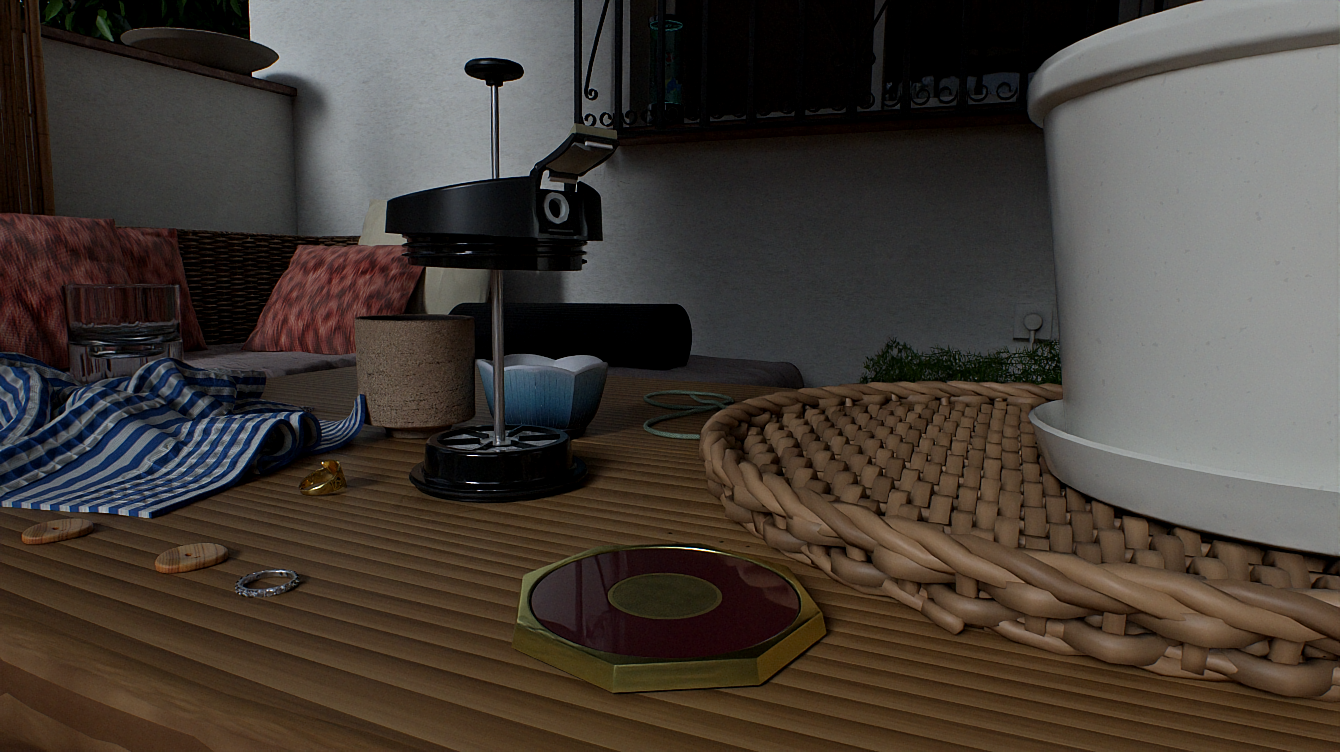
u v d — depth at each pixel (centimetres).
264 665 22.8
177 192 243.8
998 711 20.9
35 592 27.5
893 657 23.8
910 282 201.4
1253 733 19.8
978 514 32.8
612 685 21.3
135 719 21.5
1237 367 27.9
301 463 46.5
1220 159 27.0
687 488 42.3
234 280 234.9
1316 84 24.6
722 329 223.8
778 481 31.3
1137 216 30.0
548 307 185.9
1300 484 26.1
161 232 207.9
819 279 210.9
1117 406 32.4
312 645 24.1
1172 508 29.6
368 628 25.3
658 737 19.6
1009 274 191.7
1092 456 32.2
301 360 188.6
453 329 52.5
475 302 216.0
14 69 201.1
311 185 280.8
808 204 209.6
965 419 53.1
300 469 45.1
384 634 24.9
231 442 43.8
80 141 217.1
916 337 202.5
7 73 189.1
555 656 22.7
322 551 32.1
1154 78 28.4
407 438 53.8
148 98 233.4
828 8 217.8
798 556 31.3
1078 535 31.1
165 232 208.7
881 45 212.7
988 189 191.4
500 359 42.3
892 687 22.1
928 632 25.5
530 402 51.8
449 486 39.3
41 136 195.9
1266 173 26.1
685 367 178.5
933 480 39.3
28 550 31.5
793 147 209.4
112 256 180.4
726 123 205.0
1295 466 27.3
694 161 221.2
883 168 200.8
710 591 26.7
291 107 279.8
